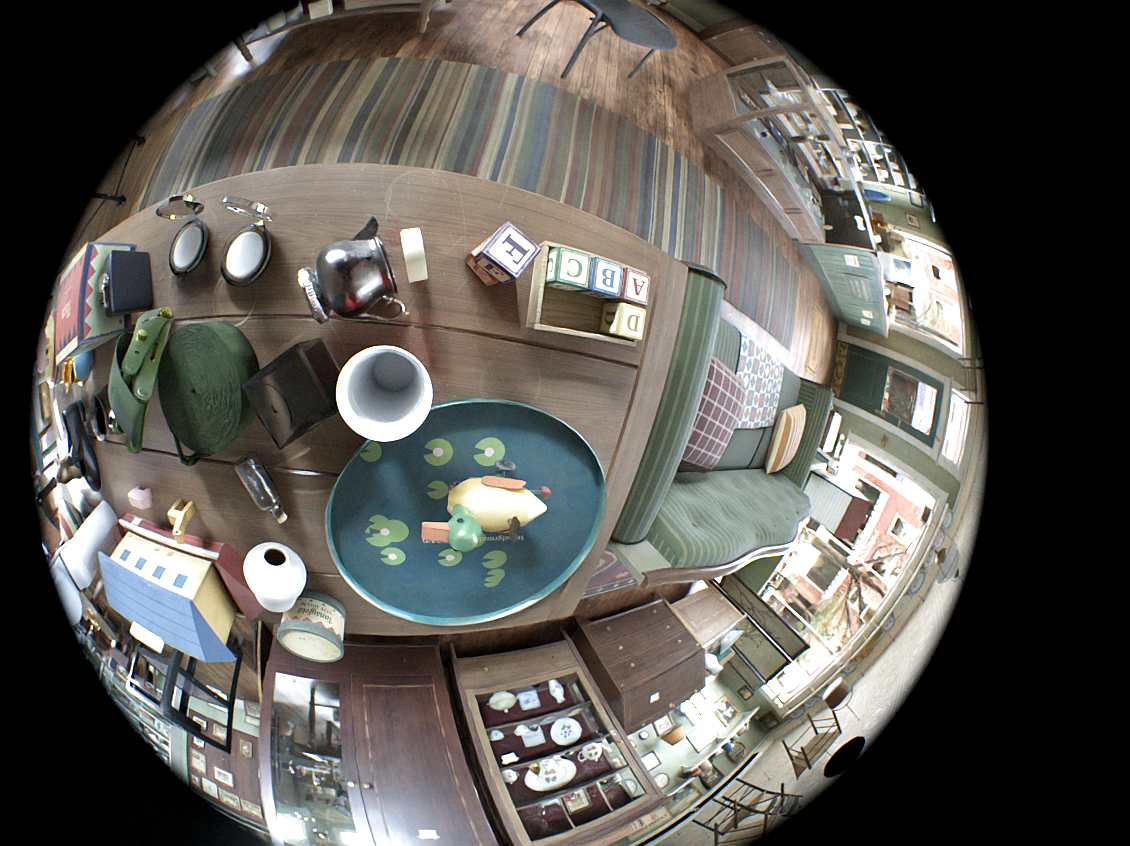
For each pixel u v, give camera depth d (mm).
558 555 508
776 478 1273
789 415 1069
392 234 262
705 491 922
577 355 381
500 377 362
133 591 122
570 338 369
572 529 492
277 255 225
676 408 600
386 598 435
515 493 345
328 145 591
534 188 893
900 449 1266
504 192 275
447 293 306
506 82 633
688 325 549
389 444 346
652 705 1299
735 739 1699
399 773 647
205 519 289
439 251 285
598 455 453
